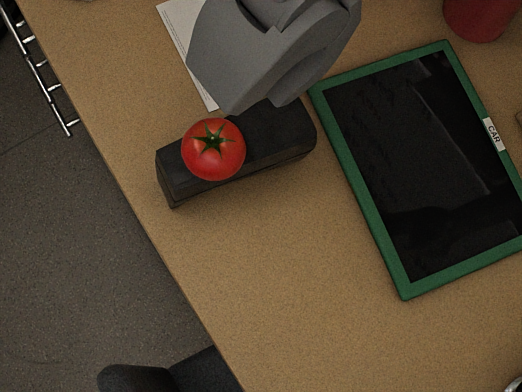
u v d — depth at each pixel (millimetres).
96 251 1470
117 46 793
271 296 716
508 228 736
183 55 791
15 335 1409
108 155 753
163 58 791
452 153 759
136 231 1487
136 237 1483
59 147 1535
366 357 702
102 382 610
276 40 511
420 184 746
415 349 706
